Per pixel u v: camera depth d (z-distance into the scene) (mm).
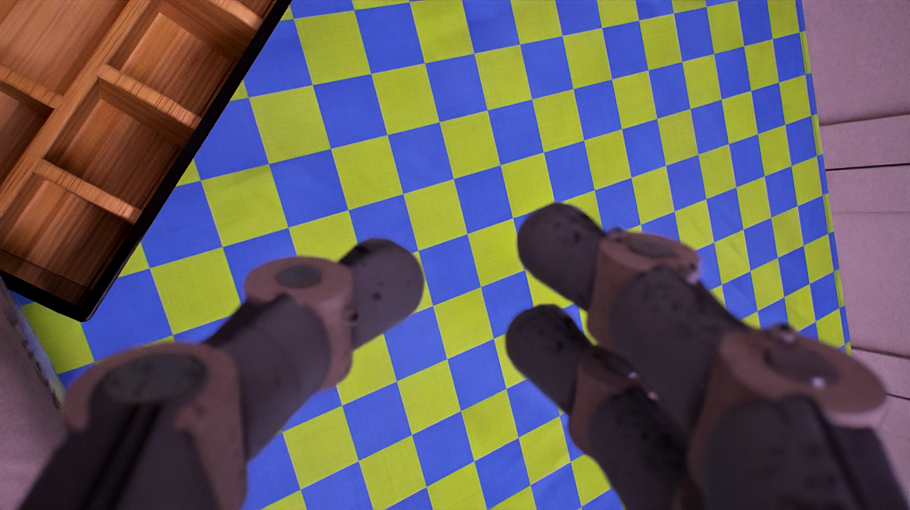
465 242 488
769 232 656
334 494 447
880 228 918
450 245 482
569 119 529
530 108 510
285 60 418
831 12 882
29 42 341
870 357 985
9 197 288
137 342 384
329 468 445
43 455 222
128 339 382
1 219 291
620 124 556
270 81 414
